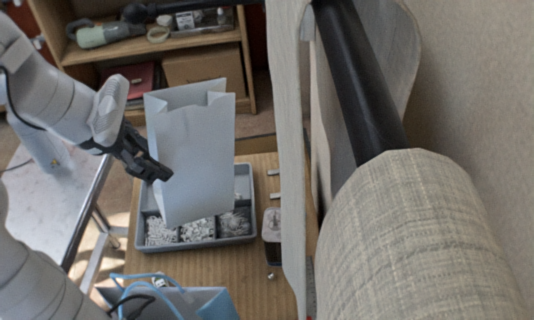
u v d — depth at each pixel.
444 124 0.285
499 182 0.218
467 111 0.248
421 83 0.319
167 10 0.702
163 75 2.374
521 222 0.198
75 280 1.777
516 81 0.190
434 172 0.102
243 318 0.845
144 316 0.742
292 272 0.581
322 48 0.408
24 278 0.319
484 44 0.216
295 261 0.406
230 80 2.154
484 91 0.223
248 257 0.929
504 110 0.205
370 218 0.099
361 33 0.148
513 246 0.207
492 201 0.228
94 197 1.142
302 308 0.428
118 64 2.393
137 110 2.255
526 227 0.194
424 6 0.291
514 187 0.203
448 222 0.093
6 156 2.269
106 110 0.524
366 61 0.137
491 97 0.217
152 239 0.956
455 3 0.242
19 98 0.471
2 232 0.301
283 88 0.273
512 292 0.091
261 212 0.998
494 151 0.220
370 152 0.116
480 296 0.082
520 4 0.176
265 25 2.308
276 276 0.897
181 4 0.700
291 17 0.184
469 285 0.083
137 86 2.239
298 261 0.372
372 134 0.118
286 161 0.425
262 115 2.301
